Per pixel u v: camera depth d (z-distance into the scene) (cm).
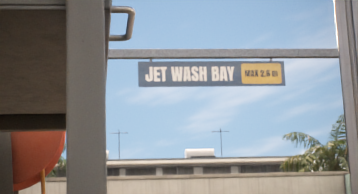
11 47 93.9
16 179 203.5
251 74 884.3
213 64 882.1
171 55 875.5
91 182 75.7
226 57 884.7
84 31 79.4
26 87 112.4
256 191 1312.2
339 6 94.5
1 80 108.2
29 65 101.6
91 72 78.5
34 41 92.0
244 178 1315.4
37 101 120.8
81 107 77.5
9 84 110.4
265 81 884.1
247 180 1315.2
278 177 1322.5
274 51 890.7
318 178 1330.0
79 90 77.9
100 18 80.0
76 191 75.4
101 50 79.2
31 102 121.3
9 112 127.3
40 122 188.4
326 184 1329.0
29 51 95.8
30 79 108.3
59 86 112.5
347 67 92.5
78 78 78.2
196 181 1304.9
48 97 118.6
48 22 85.8
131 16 104.1
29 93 115.8
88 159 76.3
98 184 75.8
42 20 85.1
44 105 123.5
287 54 891.6
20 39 91.1
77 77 78.2
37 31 88.6
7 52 95.8
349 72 92.3
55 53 97.0
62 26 87.3
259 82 883.0
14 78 107.4
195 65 879.4
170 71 874.3
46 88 113.3
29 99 119.3
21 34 89.4
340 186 1330.9
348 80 92.1
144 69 871.5
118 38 113.8
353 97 91.5
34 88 113.1
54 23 86.2
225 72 881.4
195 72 877.3
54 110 127.2
